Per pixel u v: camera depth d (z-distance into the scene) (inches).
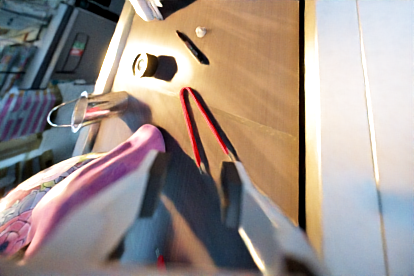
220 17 6.89
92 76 69.15
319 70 3.56
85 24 64.49
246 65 5.38
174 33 8.82
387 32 3.06
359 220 2.59
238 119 4.96
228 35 6.29
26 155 159.34
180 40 8.25
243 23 6.00
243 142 4.66
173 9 9.72
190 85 6.77
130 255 6.00
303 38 4.73
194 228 4.79
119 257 6.31
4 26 191.96
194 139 5.69
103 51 73.25
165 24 9.78
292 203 3.57
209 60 6.52
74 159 6.59
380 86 2.90
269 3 5.56
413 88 2.65
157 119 7.46
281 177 3.84
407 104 2.64
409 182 2.40
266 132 4.34
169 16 9.77
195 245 4.62
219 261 4.12
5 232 3.98
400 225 2.34
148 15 9.60
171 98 7.29
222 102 5.52
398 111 2.68
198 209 4.89
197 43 7.33
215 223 4.46
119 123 9.60
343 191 2.79
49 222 3.14
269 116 4.43
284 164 3.88
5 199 4.70
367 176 2.67
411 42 2.82
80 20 62.52
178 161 5.93
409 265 2.20
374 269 2.36
